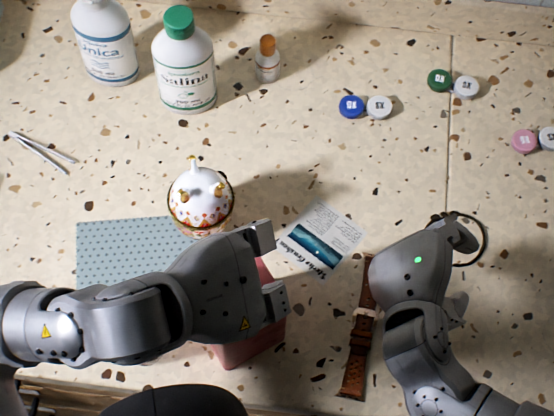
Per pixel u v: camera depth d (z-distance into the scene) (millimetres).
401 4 1173
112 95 1168
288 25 1221
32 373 1008
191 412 564
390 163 1132
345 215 1099
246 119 1156
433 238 877
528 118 1164
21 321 690
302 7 1203
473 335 1036
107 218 1092
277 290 771
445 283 864
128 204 1101
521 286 1063
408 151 1140
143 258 1070
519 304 1053
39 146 1126
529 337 1036
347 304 1050
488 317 1046
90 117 1154
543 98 1178
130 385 1004
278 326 968
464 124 1158
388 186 1118
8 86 1172
